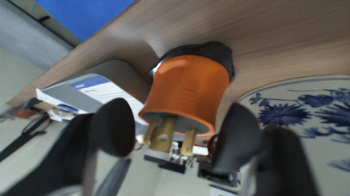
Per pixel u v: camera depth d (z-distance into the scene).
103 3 0.326
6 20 0.470
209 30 0.078
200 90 0.069
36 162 0.899
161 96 0.068
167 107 0.060
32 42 0.555
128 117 0.083
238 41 0.080
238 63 0.095
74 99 0.222
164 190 1.783
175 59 0.085
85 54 0.131
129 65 0.124
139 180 1.618
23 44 0.587
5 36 0.565
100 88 0.191
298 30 0.067
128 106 0.080
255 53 0.085
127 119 0.082
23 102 0.552
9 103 0.724
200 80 0.072
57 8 0.372
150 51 0.106
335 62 0.077
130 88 0.117
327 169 0.055
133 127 0.083
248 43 0.080
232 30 0.075
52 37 0.524
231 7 0.065
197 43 0.088
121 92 0.185
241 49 0.084
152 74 0.116
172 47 0.097
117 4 0.319
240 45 0.082
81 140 0.056
